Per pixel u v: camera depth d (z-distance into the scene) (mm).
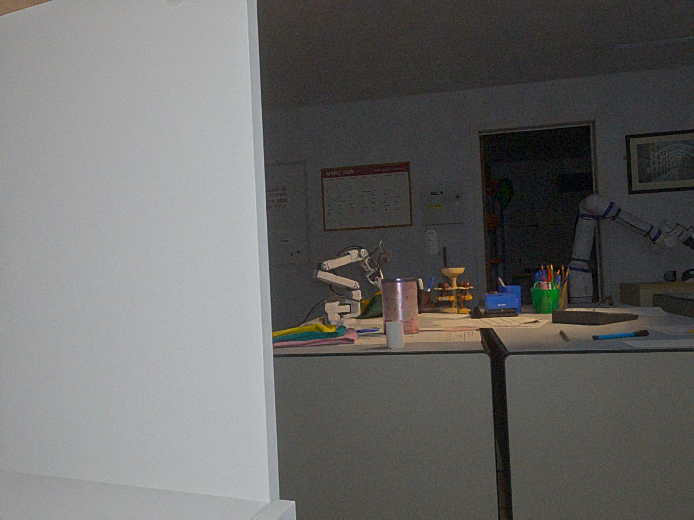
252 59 392
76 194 446
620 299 4242
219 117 397
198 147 404
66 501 403
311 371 1208
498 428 2162
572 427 1078
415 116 4548
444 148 4504
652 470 1051
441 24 3260
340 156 4666
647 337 1233
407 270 4558
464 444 1146
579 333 1358
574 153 8479
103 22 435
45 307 459
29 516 380
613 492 1064
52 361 457
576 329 1441
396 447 1173
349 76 4050
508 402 1101
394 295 1491
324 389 1202
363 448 1186
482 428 1139
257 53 399
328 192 4673
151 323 420
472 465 1143
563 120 4321
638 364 1056
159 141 416
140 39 422
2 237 477
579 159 8787
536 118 4359
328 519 1200
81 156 444
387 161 4591
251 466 389
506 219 8995
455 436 1150
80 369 446
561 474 1082
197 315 405
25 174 467
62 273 452
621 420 1062
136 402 426
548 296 1920
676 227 4011
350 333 1465
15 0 452
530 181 8926
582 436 1075
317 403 1205
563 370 1082
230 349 395
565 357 1081
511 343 1241
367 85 4264
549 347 1155
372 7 3010
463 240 4474
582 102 4306
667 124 4193
